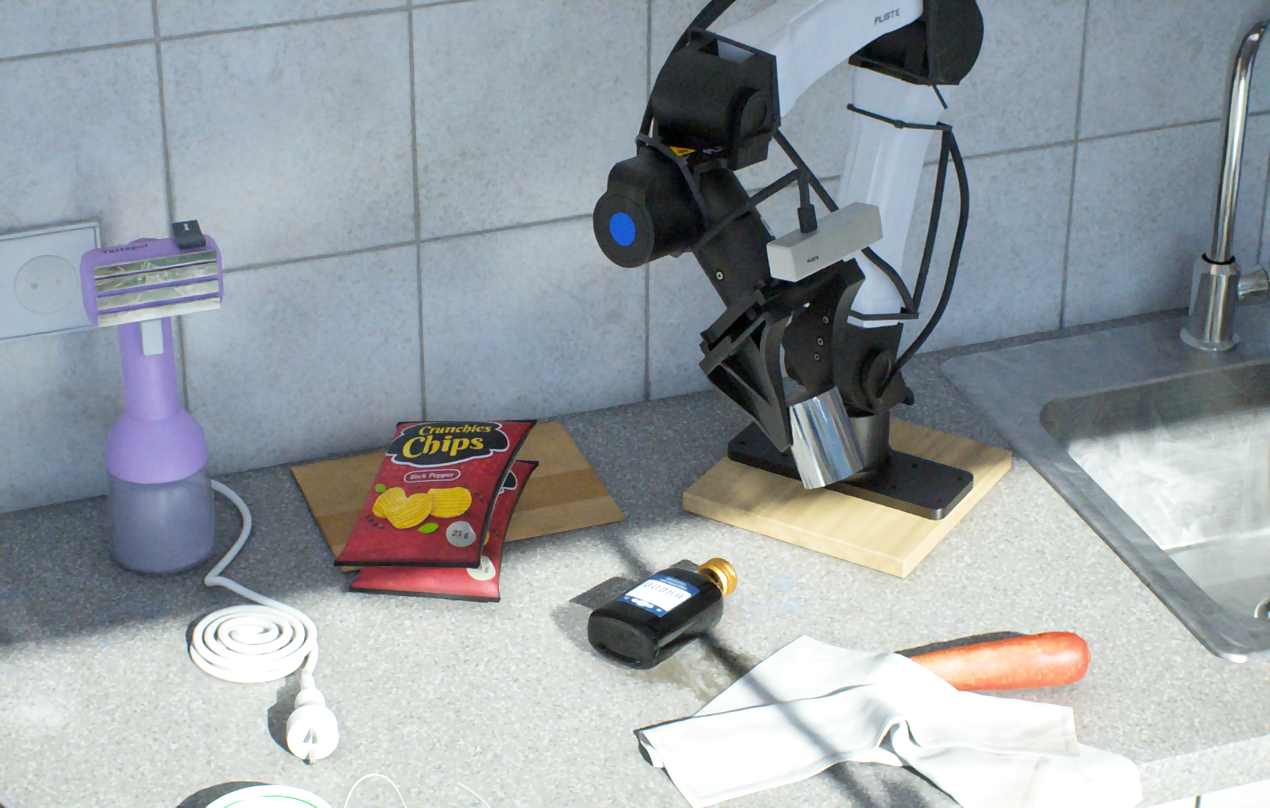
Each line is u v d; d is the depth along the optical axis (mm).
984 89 2516
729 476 2394
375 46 2302
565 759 2080
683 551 2325
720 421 2510
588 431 2495
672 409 2528
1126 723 2119
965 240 2582
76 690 2155
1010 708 2120
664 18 2378
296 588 2277
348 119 2323
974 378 2573
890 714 2076
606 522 2361
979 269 2601
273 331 2387
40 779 2059
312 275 2376
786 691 2151
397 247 2392
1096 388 2557
